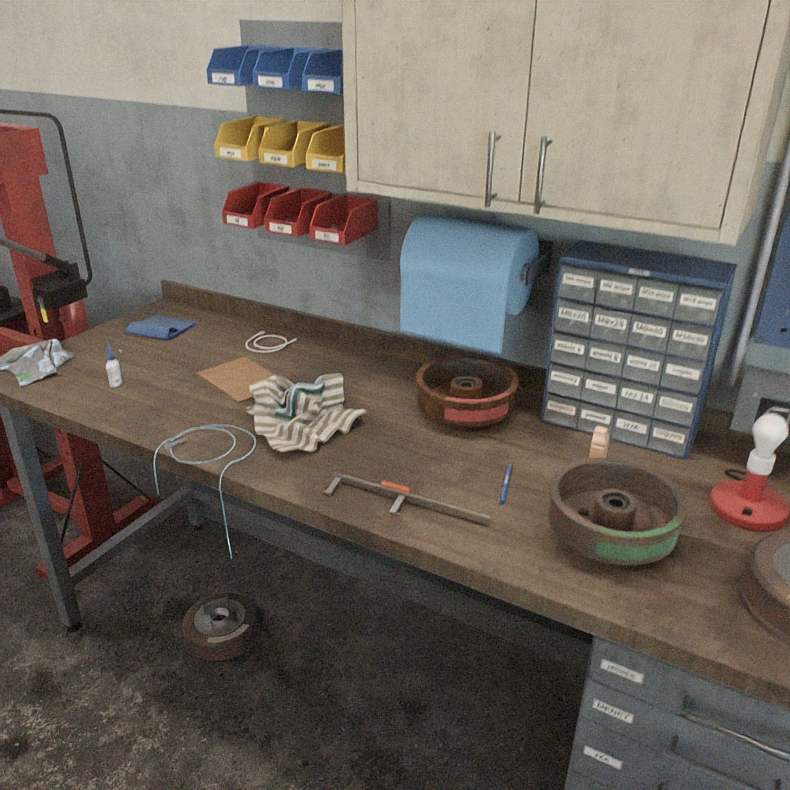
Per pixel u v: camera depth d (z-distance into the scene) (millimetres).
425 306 1677
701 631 1158
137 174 2257
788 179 1391
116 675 2182
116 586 2508
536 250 1664
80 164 2365
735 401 1636
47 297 2161
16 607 2421
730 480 1483
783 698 1076
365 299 2025
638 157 1287
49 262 2154
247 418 1730
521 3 1277
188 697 2115
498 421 1650
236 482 1508
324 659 2237
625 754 1342
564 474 1360
